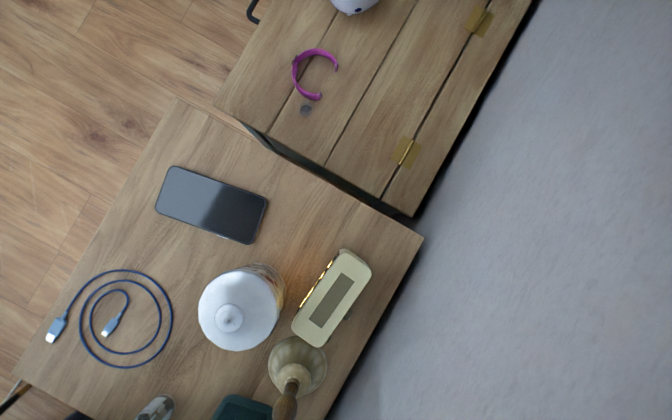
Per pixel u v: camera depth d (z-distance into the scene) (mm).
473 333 302
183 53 1172
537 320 236
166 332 533
